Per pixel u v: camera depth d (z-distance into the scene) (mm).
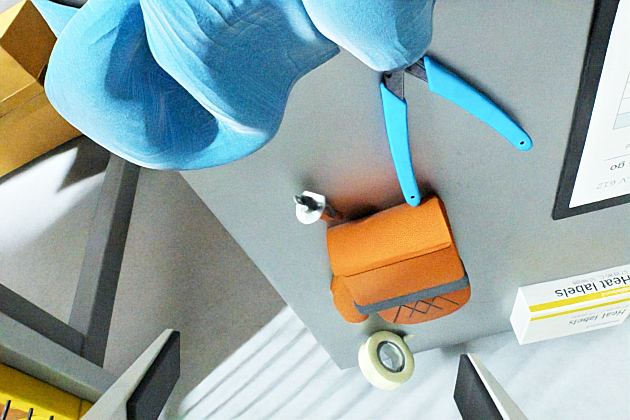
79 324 606
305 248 362
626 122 288
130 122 219
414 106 267
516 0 223
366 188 316
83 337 590
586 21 235
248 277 717
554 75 260
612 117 284
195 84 196
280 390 594
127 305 762
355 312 400
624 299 427
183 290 743
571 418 474
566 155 311
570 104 277
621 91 268
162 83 229
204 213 834
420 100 264
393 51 184
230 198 309
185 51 182
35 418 554
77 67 196
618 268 437
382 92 247
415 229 307
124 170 784
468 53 243
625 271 434
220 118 218
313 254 369
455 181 320
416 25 178
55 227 952
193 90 200
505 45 242
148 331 716
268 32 193
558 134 295
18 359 458
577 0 225
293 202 319
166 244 818
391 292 343
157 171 953
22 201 1054
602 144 301
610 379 483
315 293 416
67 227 938
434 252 308
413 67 242
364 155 292
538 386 503
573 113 283
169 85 232
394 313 409
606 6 226
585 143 299
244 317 676
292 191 310
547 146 303
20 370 478
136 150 232
